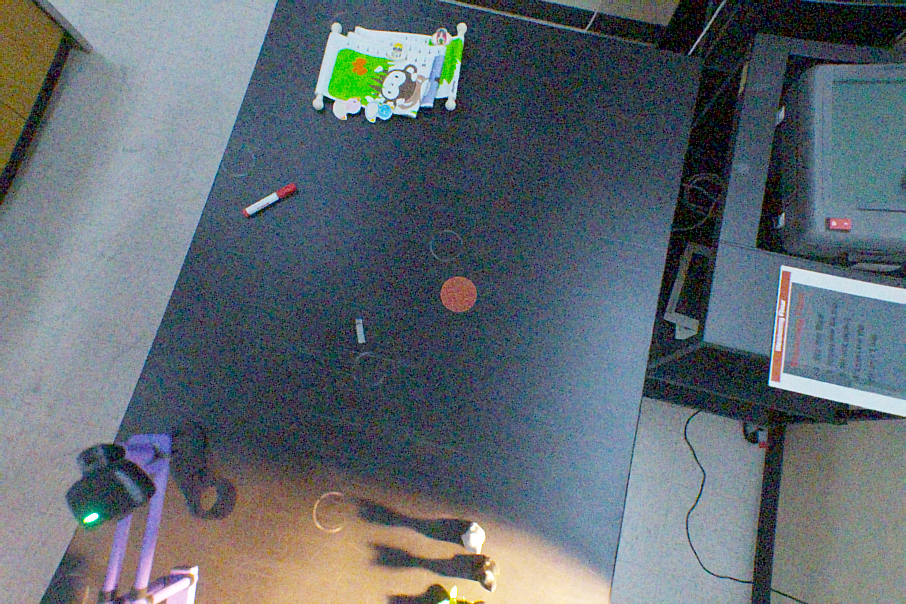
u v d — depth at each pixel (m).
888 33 1.493
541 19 2.526
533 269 1.339
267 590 1.184
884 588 1.516
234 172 1.387
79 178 2.351
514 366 1.288
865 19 1.364
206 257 1.340
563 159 1.402
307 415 1.261
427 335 1.302
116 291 2.250
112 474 0.767
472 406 1.267
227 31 2.506
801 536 1.841
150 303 2.240
